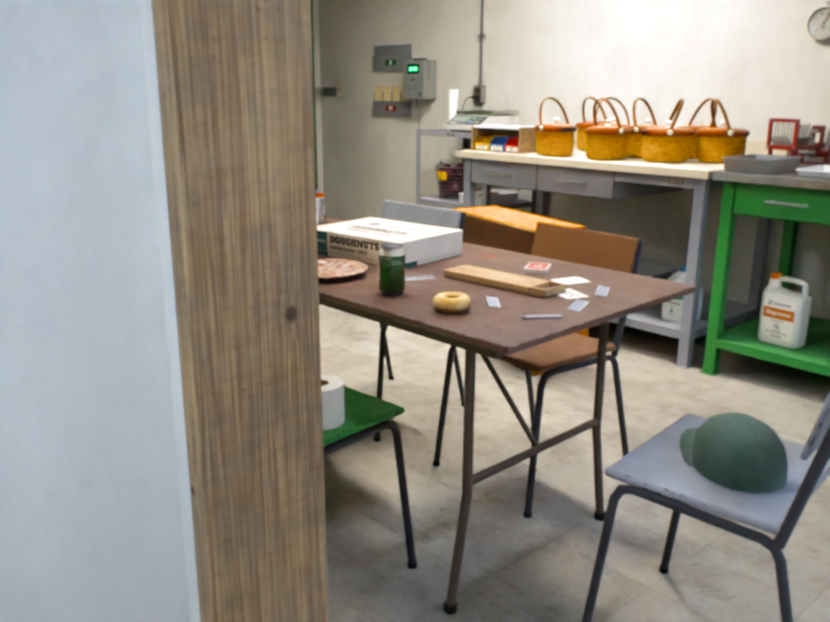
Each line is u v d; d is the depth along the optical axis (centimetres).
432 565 214.2
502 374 358.0
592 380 351.1
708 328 355.5
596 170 384.2
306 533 74.8
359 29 602.9
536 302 190.9
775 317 343.3
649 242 451.6
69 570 67.4
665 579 208.5
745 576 209.9
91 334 64.5
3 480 62.2
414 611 195.3
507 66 504.4
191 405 64.6
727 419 164.7
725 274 346.3
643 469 167.6
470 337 164.9
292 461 71.9
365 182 630.2
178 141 58.6
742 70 395.7
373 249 229.5
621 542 225.5
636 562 216.0
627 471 166.7
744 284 414.6
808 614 194.8
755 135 396.6
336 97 638.2
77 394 64.7
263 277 65.9
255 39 61.0
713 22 402.1
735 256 415.5
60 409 64.1
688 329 362.9
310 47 64.4
